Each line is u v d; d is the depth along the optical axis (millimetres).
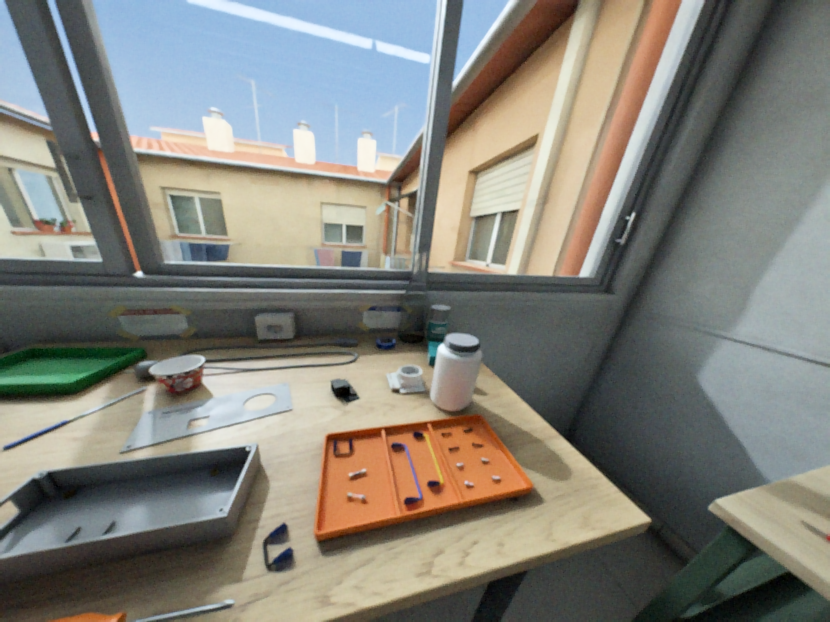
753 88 685
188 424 361
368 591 203
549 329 930
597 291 963
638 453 951
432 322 664
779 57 644
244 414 386
